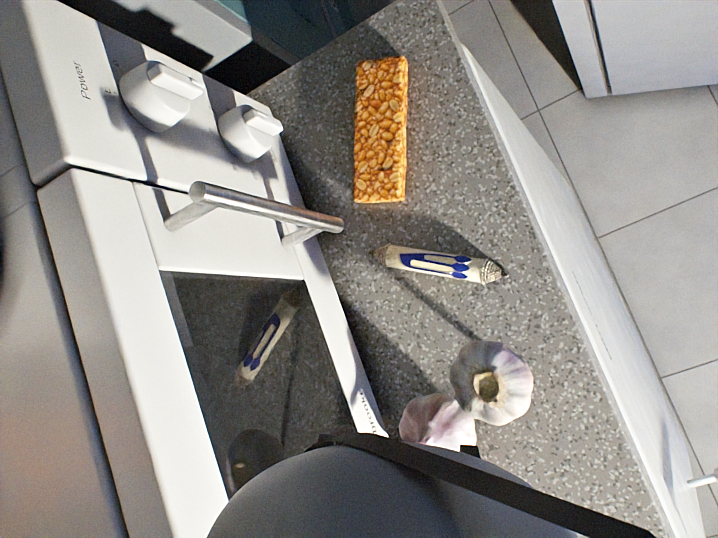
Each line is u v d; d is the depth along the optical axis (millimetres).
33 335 333
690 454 1252
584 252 879
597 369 480
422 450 119
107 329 315
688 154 1277
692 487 809
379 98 540
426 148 537
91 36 390
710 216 1257
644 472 475
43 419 328
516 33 1427
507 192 507
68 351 324
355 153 547
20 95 348
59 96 344
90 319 320
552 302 490
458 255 514
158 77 381
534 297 495
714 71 1182
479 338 511
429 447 125
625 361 737
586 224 1261
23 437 333
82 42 380
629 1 911
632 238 1312
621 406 532
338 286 564
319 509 104
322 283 529
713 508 1233
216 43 608
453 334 520
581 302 575
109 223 338
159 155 402
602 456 471
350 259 560
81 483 315
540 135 1396
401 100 533
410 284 537
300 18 781
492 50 1448
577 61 1140
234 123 475
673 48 1077
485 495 99
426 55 540
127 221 351
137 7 527
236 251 435
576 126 1367
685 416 1259
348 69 569
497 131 542
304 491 111
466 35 1474
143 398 309
